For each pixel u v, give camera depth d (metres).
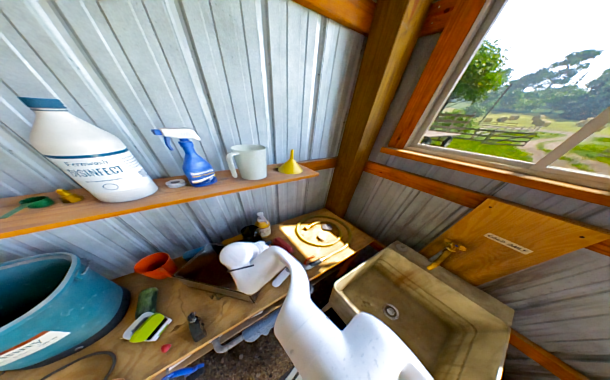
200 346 0.522
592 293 0.554
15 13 0.294
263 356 1.014
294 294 0.285
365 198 1.188
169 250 0.828
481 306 0.692
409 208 0.950
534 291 0.662
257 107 0.615
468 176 0.684
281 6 0.476
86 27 0.338
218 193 0.499
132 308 0.603
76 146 0.310
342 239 1.004
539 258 0.576
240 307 0.629
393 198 1.009
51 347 0.425
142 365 0.476
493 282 0.760
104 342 0.515
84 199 0.417
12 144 0.390
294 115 0.718
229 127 0.608
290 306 0.268
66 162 0.320
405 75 0.720
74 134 0.308
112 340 0.520
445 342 0.776
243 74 0.531
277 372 0.959
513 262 0.635
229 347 0.551
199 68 0.470
